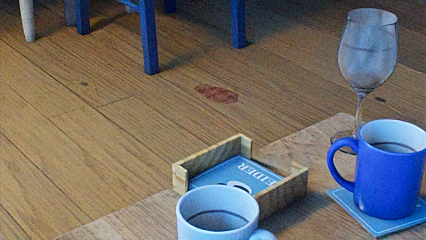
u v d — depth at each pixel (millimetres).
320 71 2268
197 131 1925
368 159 803
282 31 2570
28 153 1822
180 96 2109
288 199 856
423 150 787
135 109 2037
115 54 2381
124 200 1642
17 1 2842
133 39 2497
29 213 1597
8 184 1698
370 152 797
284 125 1956
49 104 2063
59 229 1546
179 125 1956
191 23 2635
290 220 836
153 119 1984
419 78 2227
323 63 2323
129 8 2721
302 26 2615
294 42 2479
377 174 802
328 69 2282
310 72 2261
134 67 2290
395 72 2265
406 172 792
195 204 725
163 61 2332
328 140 1000
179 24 2626
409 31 2575
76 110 2029
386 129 853
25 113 2013
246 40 2494
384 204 817
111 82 2191
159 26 2608
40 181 1710
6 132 1917
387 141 860
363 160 812
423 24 2635
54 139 1885
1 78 2214
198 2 2841
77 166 1769
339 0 2867
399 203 815
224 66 2301
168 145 1861
